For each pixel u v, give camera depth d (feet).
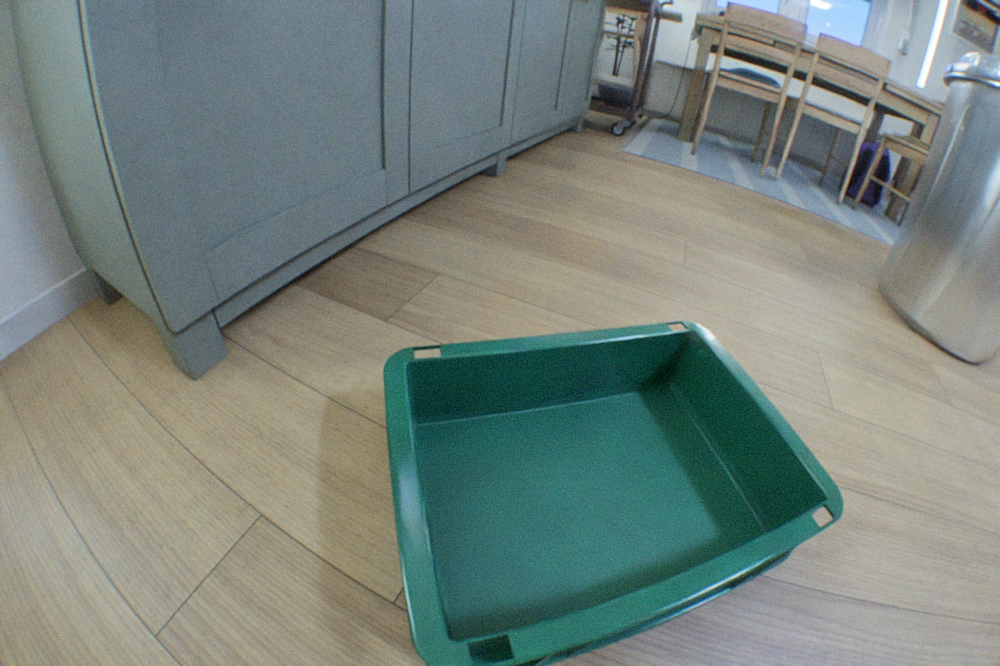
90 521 0.915
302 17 1.319
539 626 0.712
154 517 1.008
